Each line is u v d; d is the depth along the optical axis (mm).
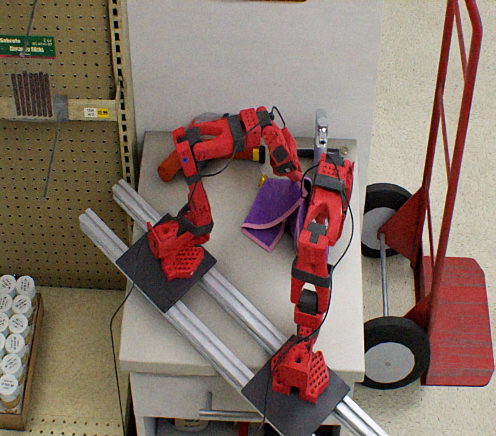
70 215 2439
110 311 2538
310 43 2184
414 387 3039
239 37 2182
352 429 1906
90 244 2497
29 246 2511
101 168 2343
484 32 3925
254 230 2182
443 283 3245
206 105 2300
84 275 2567
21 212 2440
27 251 2522
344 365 1999
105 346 2480
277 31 2169
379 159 3546
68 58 2154
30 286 2436
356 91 2258
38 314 2472
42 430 2347
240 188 2249
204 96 2284
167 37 2189
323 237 1793
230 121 1953
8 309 2398
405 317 2916
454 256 3314
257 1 2124
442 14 3979
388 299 3218
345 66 2218
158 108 2310
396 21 3949
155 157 2298
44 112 1896
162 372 2019
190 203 2039
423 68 3804
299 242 1788
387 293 3068
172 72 2246
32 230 2476
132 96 2270
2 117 2156
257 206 2194
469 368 3068
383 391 3031
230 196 2236
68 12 2081
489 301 3214
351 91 2259
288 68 2228
